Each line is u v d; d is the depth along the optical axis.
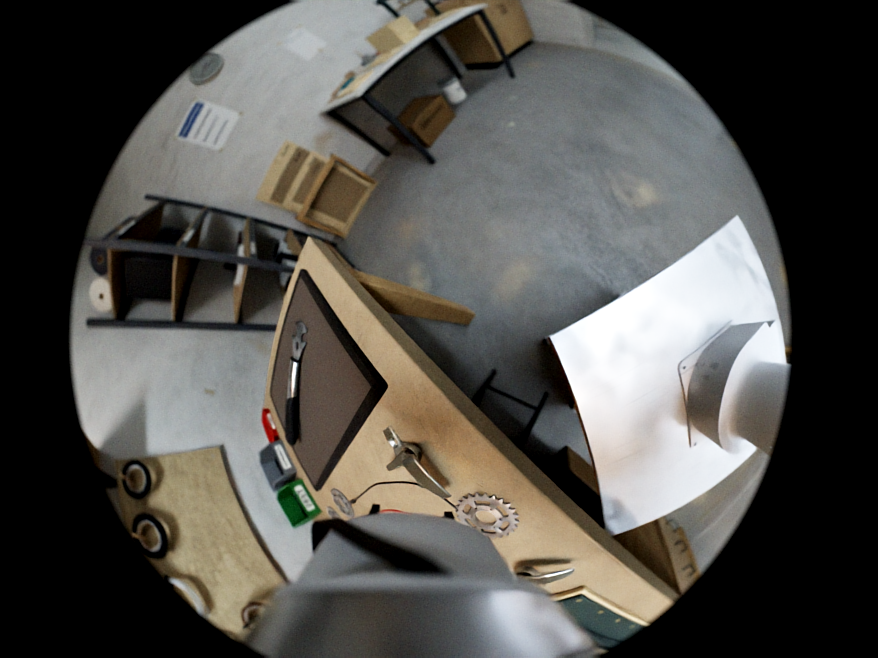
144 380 0.262
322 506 0.362
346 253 1.676
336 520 0.051
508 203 0.957
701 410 0.087
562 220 0.814
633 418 0.162
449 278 1.150
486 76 0.914
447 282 1.156
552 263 0.858
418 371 0.210
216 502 0.253
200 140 0.383
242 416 0.541
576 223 0.777
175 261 0.386
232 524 0.241
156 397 0.283
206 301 0.735
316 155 1.082
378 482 0.246
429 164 1.232
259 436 0.538
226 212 0.856
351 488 0.283
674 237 0.481
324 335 0.285
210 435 0.393
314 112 0.821
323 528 0.056
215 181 0.689
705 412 0.079
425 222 1.240
